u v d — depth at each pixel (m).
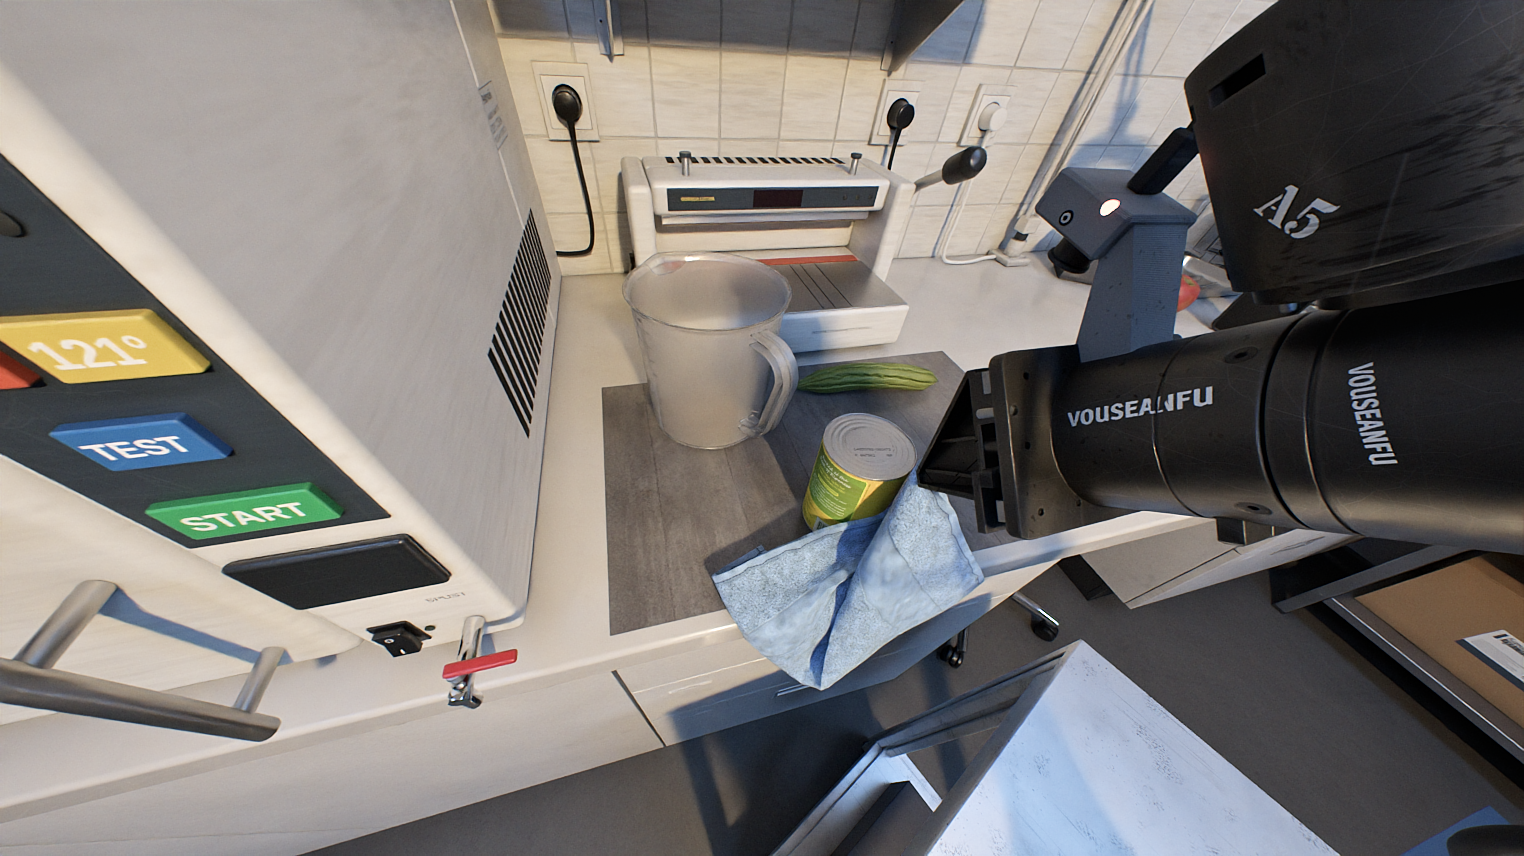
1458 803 0.995
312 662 0.287
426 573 0.206
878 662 0.784
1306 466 0.097
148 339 0.105
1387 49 0.068
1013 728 0.382
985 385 0.160
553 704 0.453
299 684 0.277
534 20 0.493
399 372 0.187
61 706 0.151
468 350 0.266
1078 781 0.353
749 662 0.534
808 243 0.666
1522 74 0.062
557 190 0.624
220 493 0.148
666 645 0.311
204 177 0.112
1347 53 0.072
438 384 0.221
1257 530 0.121
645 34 0.525
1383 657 1.233
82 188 0.088
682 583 0.341
